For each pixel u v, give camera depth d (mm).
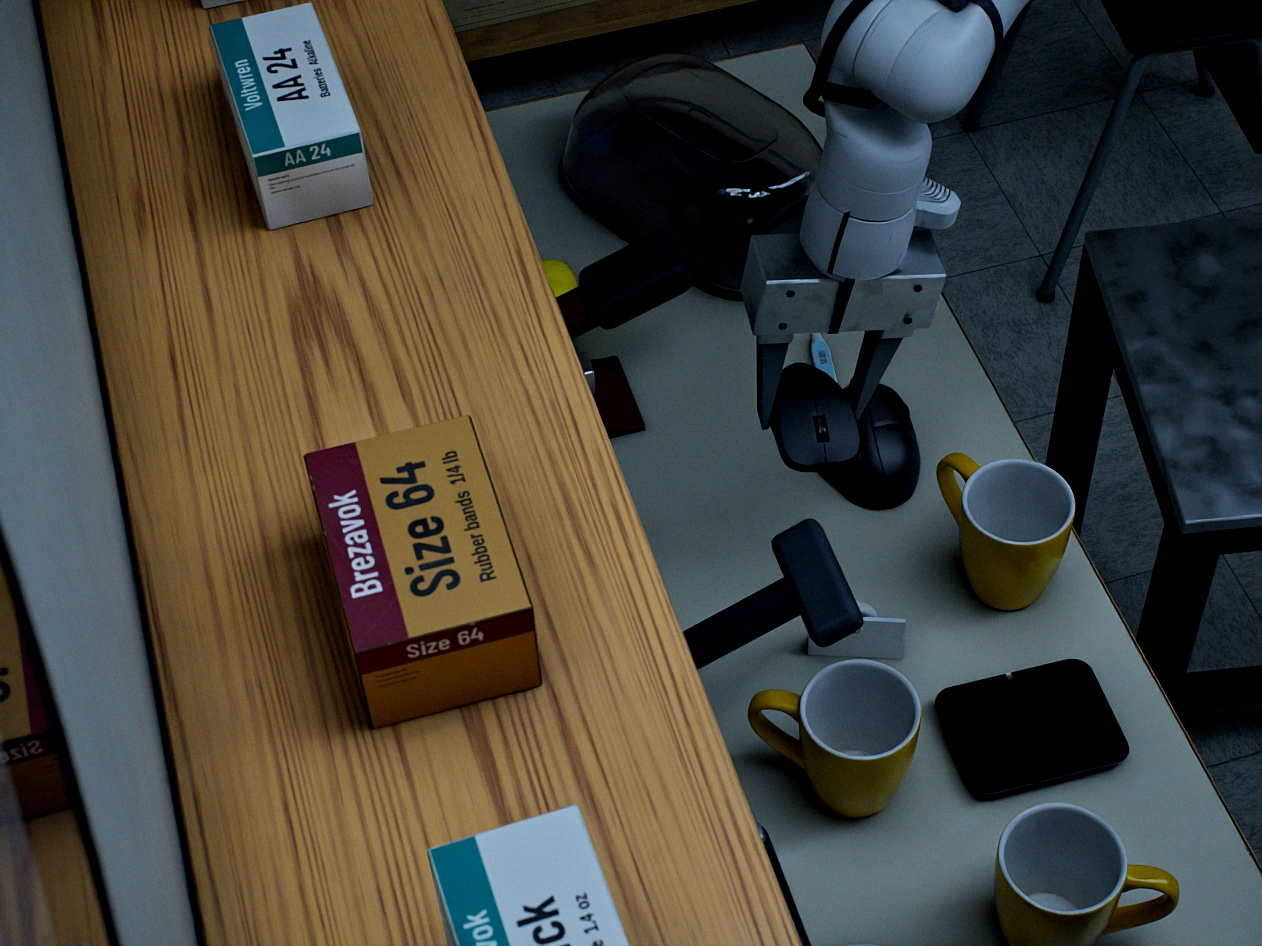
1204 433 1837
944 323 1939
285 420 1079
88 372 1055
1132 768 1627
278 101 1157
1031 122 3471
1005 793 1617
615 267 1780
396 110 1234
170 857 871
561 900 786
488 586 931
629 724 954
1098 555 2891
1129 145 3427
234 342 1116
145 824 808
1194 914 1546
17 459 696
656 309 1962
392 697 941
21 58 1121
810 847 1592
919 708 1541
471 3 3235
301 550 1024
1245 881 1562
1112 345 1956
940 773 1630
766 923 888
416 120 1227
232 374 1101
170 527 1036
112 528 976
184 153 1215
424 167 1201
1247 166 3386
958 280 3240
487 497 964
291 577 1014
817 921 1552
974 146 3437
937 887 1567
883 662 1698
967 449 1840
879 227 1415
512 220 1170
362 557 944
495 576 935
